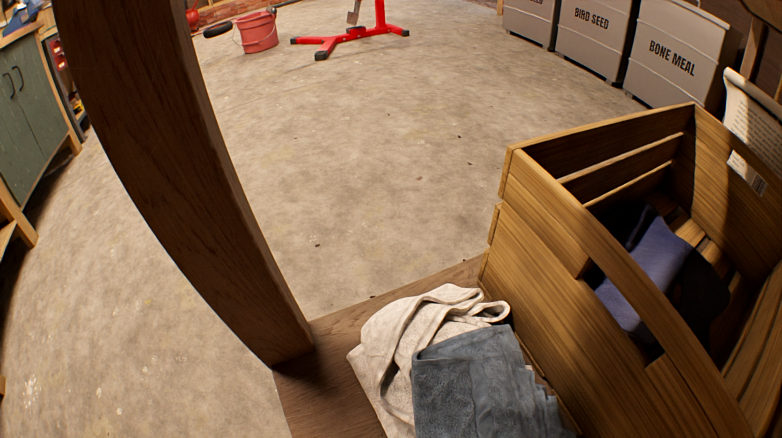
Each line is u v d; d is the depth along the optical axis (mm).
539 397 296
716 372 125
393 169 948
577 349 270
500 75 1435
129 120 138
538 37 1757
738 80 408
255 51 1922
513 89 1324
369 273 709
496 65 1531
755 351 183
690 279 322
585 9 1331
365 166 963
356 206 850
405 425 298
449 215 817
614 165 393
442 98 1254
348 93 1318
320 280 700
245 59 1859
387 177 924
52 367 475
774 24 299
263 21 1792
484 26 2147
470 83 1359
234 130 1177
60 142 1080
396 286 684
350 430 319
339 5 2997
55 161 1303
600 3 1222
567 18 1477
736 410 101
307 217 830
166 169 169
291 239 782
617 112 1224
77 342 546
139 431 431
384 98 1267
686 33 859
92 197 970
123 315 620
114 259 745
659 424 171
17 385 389
